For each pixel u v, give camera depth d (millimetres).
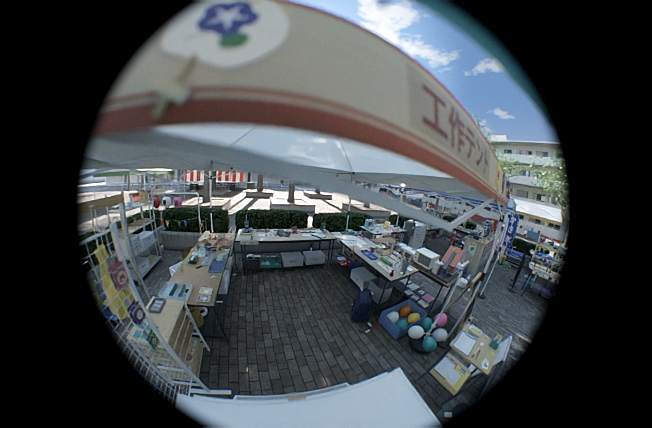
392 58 155
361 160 2668
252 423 167
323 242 3982
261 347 1238
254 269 2755
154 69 62
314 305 2070
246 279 2406
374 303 2013
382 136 175
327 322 1762
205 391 557
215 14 64
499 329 1058
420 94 187
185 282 1110
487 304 1651
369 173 3048
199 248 1780
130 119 67
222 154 136
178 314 701
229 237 2382
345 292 2430
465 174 288
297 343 1385
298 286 2478
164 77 72
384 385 328
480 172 341
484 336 628
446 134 228
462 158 270
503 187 605
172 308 722
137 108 68
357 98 153
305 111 137
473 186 325
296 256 2933
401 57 160
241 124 119
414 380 849
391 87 165
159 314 613
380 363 1130
